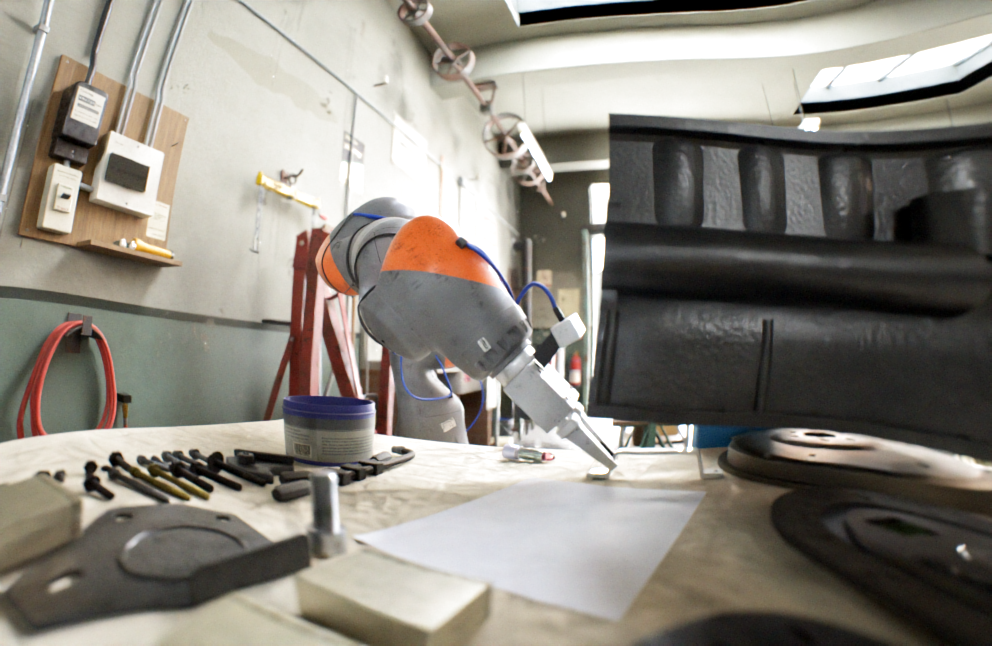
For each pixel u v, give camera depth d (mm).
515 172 6728
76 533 250
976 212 297
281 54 2492
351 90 3200
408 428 1204
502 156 4943
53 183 1219
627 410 362
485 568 290
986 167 324
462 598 201
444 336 561
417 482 538
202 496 378
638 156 438
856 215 348
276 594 230
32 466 386
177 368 1799
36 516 235
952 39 3028
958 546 259
